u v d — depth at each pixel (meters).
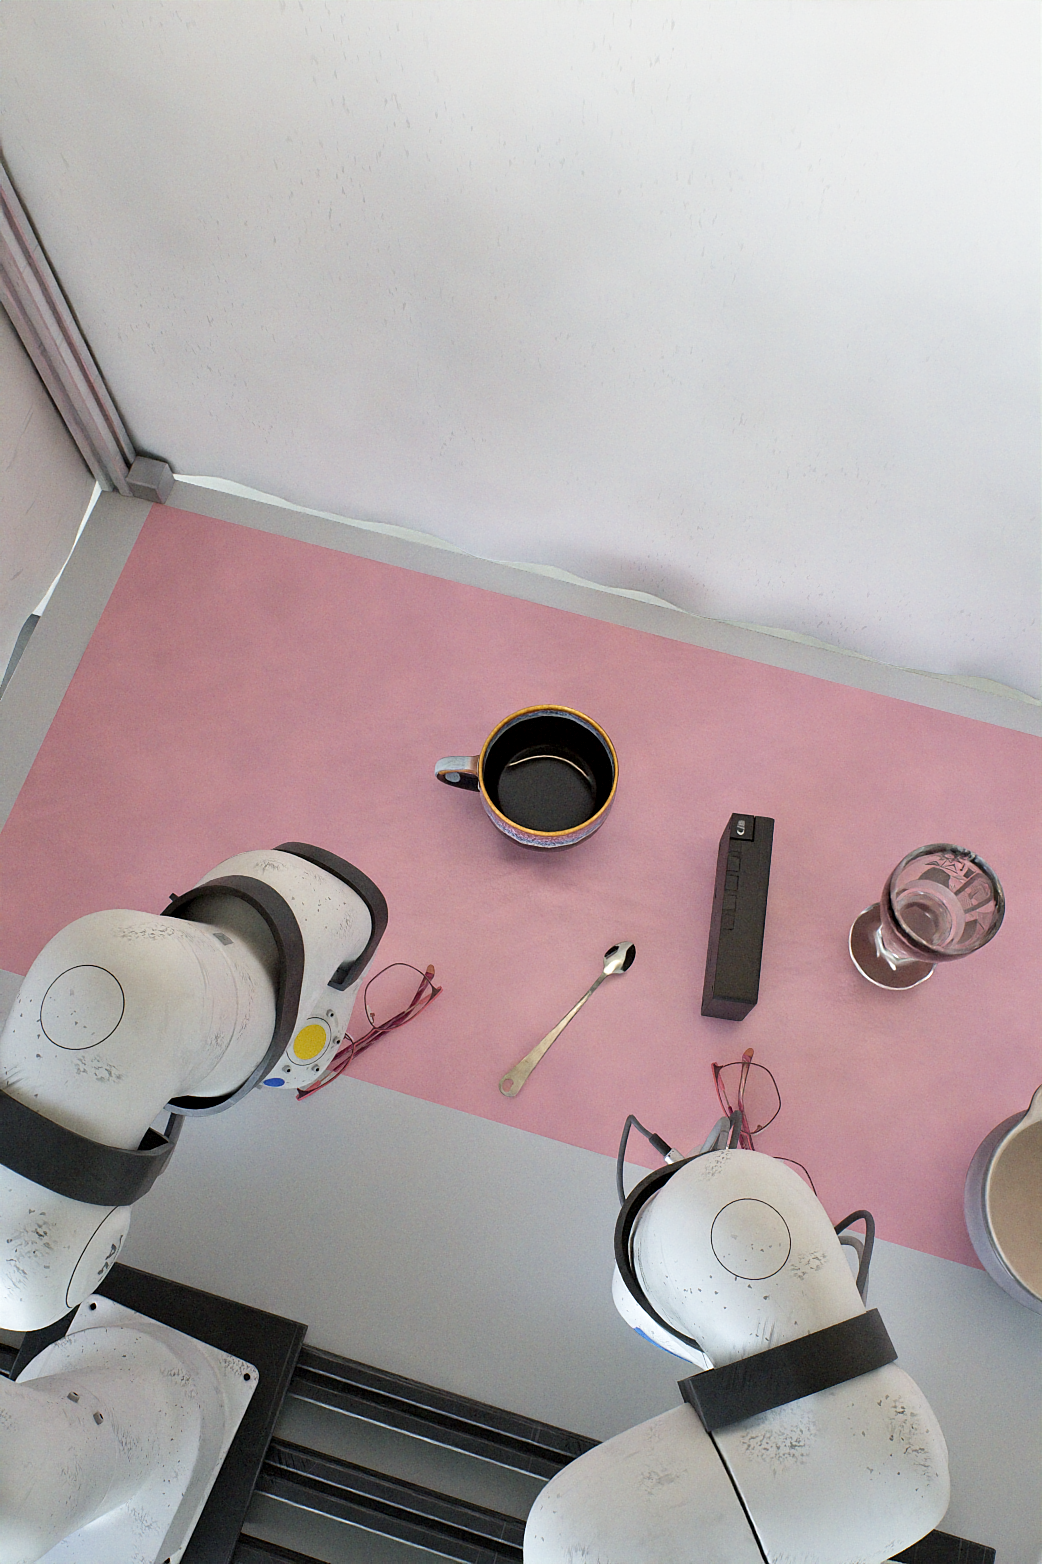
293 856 0.661
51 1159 0.477
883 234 0.685
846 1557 0.485
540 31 0.634
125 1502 0.754
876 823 1.028
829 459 0.868
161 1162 0.533
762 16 0.590
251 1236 0.920
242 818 1.029
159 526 1.123
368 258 0.823
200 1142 0.942
